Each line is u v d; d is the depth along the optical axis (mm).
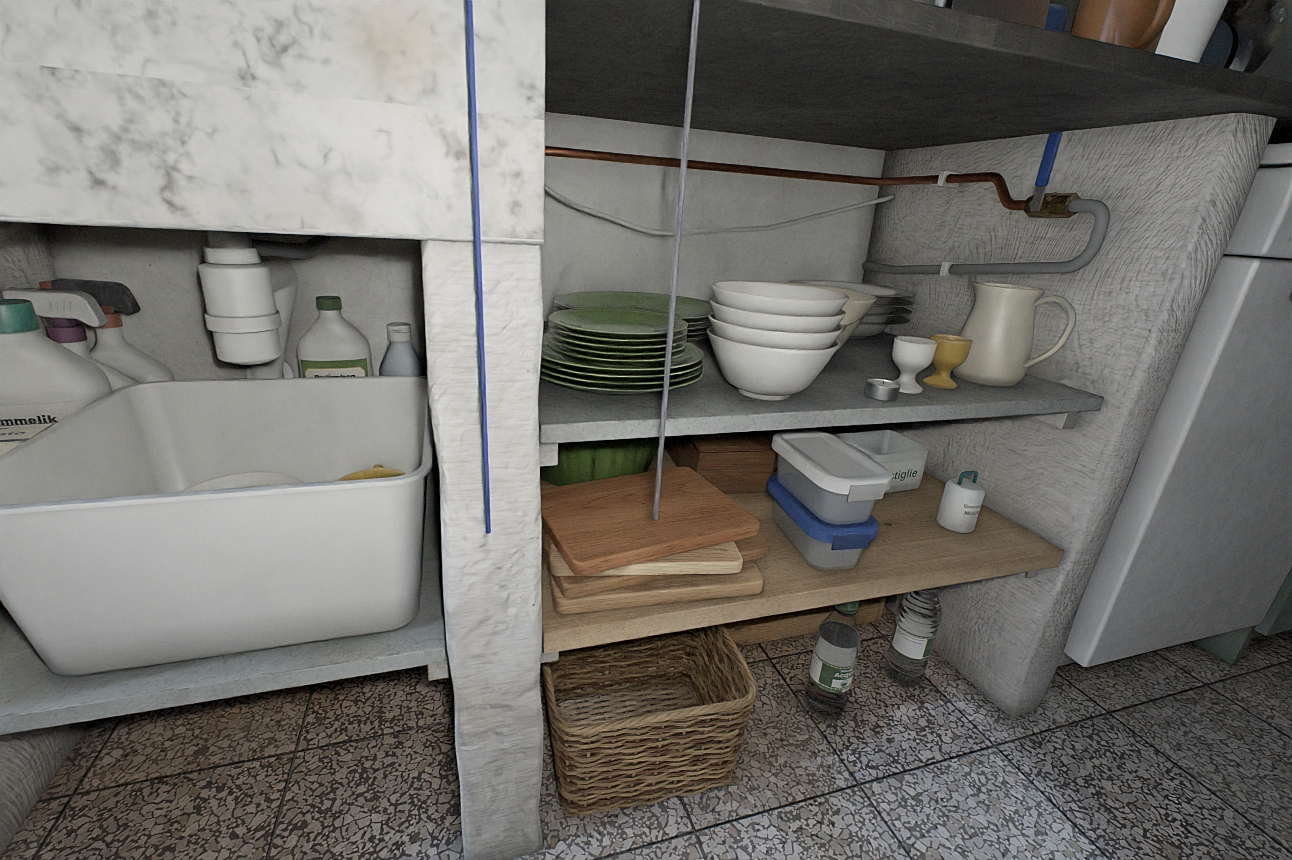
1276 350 752
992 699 961
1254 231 680
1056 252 816
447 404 468
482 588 540
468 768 616
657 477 492
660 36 493
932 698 962
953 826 756
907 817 764
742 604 669
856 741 872
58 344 635
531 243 435
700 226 1065
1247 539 906
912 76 569
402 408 801
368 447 800
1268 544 932
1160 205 695
